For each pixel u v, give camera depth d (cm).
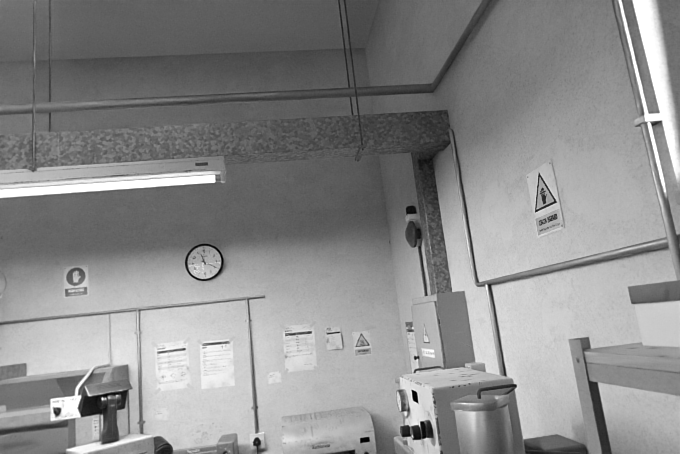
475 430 101.2
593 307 128.2
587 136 124.8
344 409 317.2
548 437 137.6
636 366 71.4
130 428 309.9
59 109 204.8
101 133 199.9
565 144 134.3
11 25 310.0
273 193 349.4
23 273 320.8
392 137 213.4
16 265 321.3
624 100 110.9
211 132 205.0
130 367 316.8
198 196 343.2
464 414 103.1
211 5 311.9
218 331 327.0
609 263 120.6
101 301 322.7
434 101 234.9
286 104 363.6
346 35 360.8
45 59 349.5
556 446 128.4
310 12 329.8
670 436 105.8
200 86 359.1
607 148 117.8
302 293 337.9
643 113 101.0
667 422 106.3
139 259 330.5
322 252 345.0
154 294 327.2
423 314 232.9
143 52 354.1
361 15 339.1
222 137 205.1
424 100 249.5
